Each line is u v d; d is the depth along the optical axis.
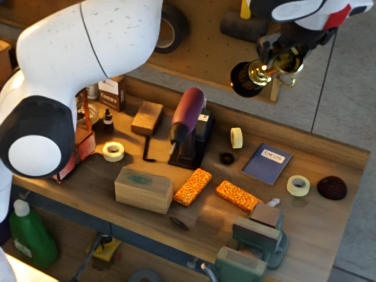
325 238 1.339
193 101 1.373
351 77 1.364
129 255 2.067
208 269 1.097
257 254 1.219
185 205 1.391
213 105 1.589
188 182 1.432
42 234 1.910
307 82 1.427
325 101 1.439
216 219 1.370
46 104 0.756
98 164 1.491
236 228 1.205
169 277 2.005
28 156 0.751
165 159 1.512
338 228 1.362
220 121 1.614
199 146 1.506
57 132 0.754
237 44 1.415
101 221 1.464
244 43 1.405
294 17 0.778
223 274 1.144
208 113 1.553
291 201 1.419
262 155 1.524
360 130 1.450
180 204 1.400
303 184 1.443
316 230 1.355
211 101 1.605
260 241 1.208
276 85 1.441
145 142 1.549
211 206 1.399
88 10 0.741
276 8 0.748
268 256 1.245
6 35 1.801
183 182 1.454
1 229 2.034
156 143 1.556
